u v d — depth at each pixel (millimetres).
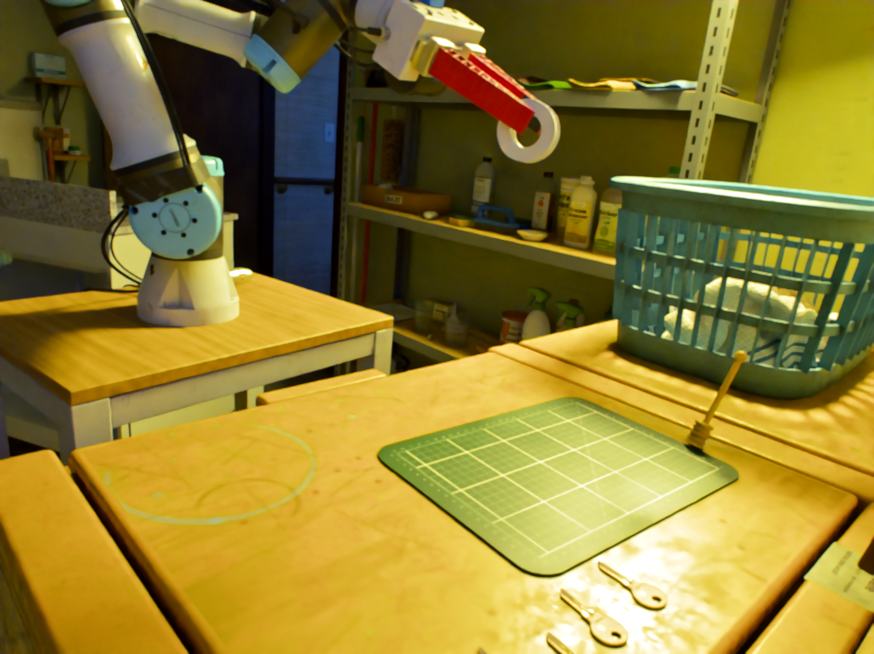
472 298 2506
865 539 529
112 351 691
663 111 1821
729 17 1362
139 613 379
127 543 445
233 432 606
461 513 505
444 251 2585
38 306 821
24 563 411
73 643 353
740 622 417
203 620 375
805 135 1582
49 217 1837
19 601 414
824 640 409
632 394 807
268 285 1039
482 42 2290
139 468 530
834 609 440
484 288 2451
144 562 424
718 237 1248
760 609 434
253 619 380
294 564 431
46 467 522
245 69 3384
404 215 2243
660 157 1864
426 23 575
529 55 2150
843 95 1512
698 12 1728
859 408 833
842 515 564
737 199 777
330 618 386
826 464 661
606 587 438
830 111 1536
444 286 2613
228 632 368
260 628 374
